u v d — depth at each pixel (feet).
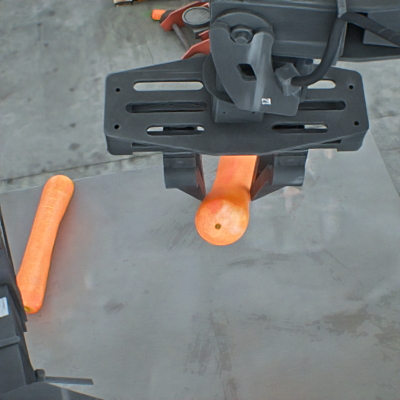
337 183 2.868
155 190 2.911
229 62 1.141
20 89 7.619
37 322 2.560
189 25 7.489
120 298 2.602
